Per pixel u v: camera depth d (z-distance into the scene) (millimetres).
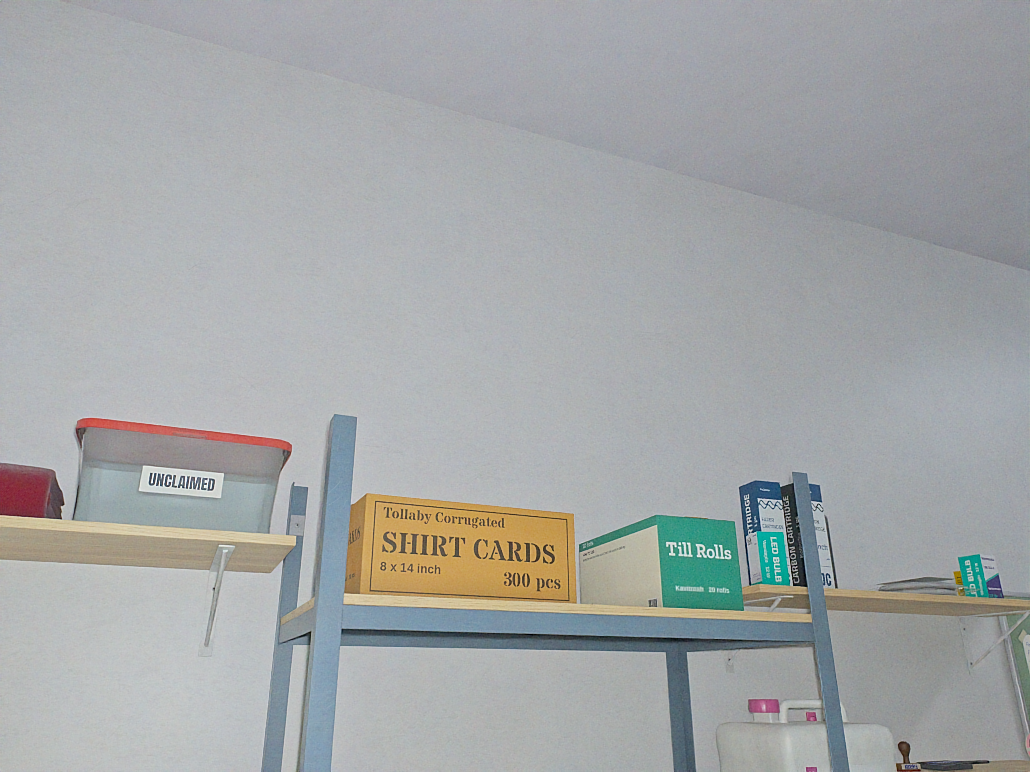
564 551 1313
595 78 1964
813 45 1863
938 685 2046
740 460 2046
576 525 1796
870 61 1911
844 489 2152
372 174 1906
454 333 1843
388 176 1922
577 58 1902
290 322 1695
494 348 1872
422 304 1837
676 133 2159
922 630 2089
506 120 2109
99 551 1262
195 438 1243
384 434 1691
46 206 1578
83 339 1519
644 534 1430
